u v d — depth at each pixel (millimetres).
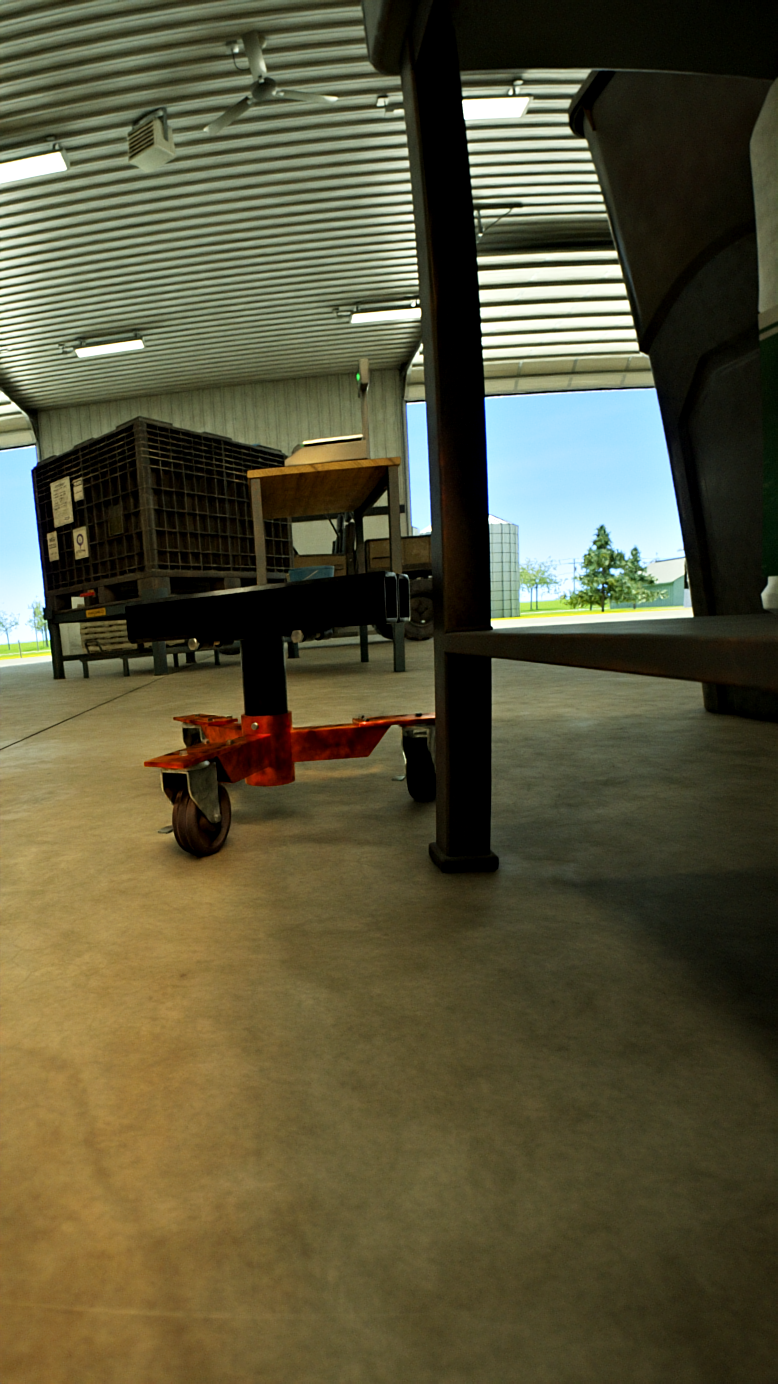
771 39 359
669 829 551
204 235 8228
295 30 4991
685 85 762
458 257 421
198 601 666
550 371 12610
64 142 6255
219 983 372
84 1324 179
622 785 705
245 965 391
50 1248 207
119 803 822
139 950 421
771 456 348
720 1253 175
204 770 571
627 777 736
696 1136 223
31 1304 186
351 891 487
